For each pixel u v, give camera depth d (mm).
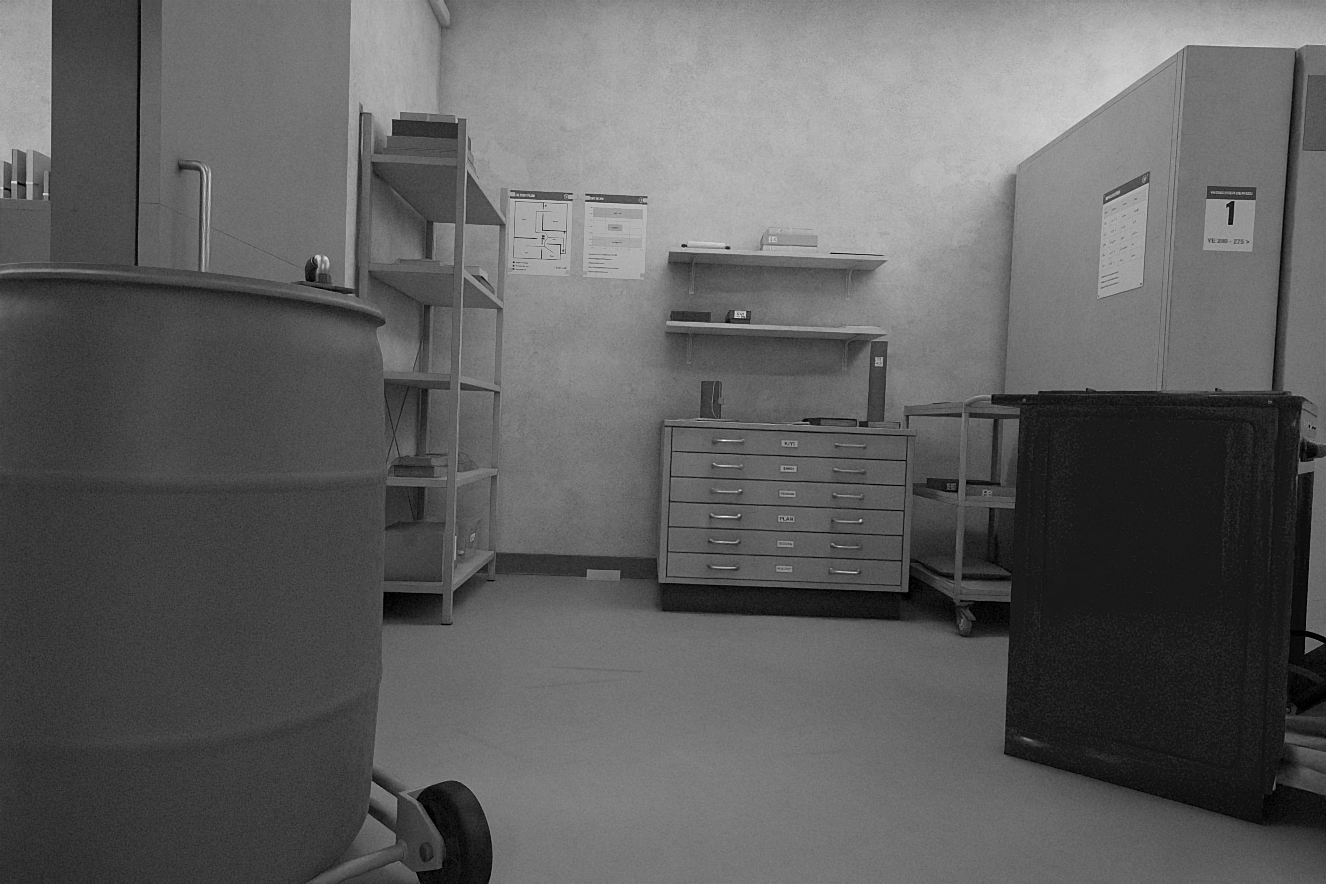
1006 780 1885
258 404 1097
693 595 3459
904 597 3961
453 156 3164
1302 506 2088
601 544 4184
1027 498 2009
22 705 1040
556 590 3794
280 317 1126
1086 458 1930
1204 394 1811
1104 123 3353
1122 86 4170
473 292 3462
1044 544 1986
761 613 3465
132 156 1745
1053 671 1972
